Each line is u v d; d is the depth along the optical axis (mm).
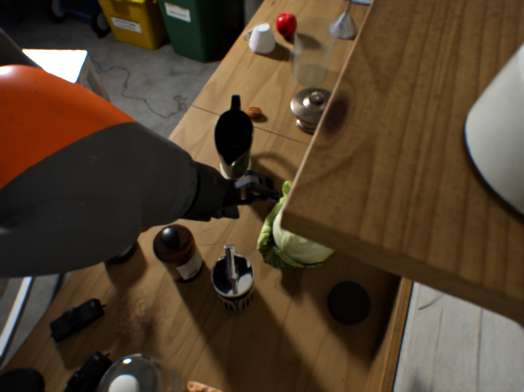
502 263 144
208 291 708
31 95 250
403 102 191
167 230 592
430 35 221
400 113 187
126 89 2231
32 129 243
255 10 1998
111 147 272
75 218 245
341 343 659
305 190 162
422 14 232
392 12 233
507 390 312
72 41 2474
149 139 326
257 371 635
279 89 1007
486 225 153
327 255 658
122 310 689
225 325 675
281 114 958
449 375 402
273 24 1162
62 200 246
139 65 2348
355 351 652
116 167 273
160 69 2329
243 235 771
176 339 662
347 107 189
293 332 669
